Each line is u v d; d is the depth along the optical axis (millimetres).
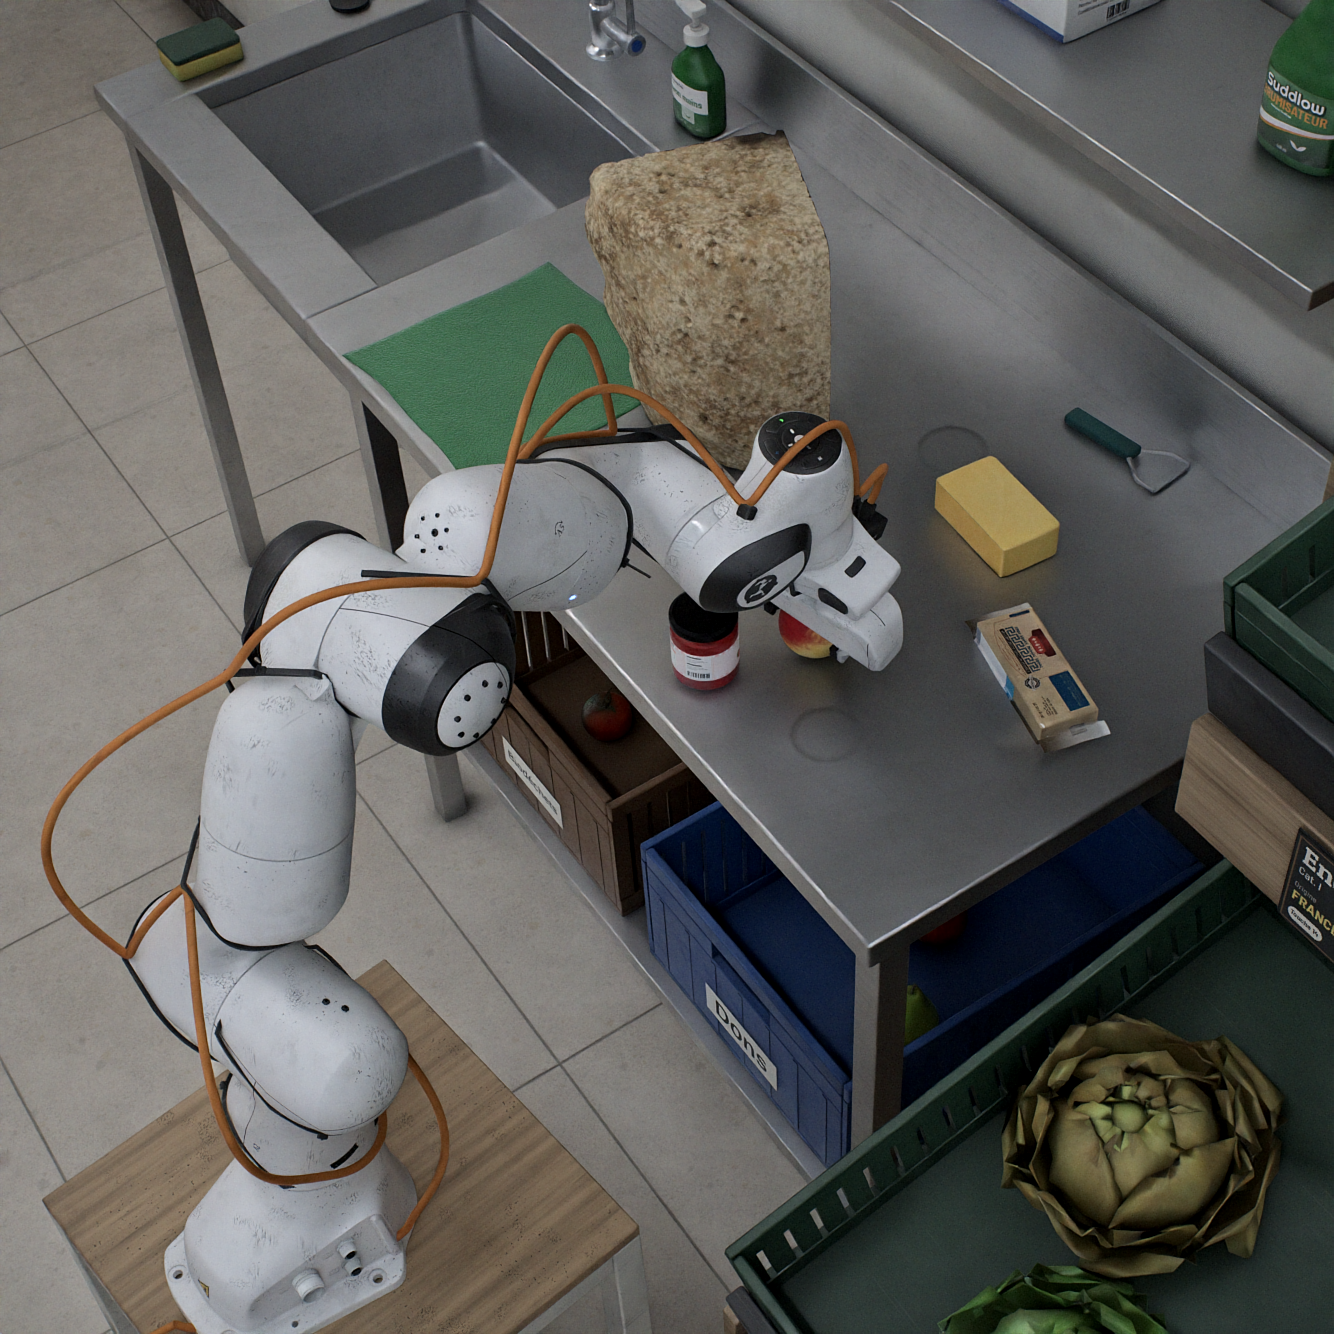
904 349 2407
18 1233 2717
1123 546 2187
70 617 3429
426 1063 2031
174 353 3850
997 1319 1828
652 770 2854
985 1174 1949
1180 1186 1793
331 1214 1819
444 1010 2903
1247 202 1709
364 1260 1876
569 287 2509
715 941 2436
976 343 2407
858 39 2493
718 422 2215
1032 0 1874
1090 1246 1845
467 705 1493
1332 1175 1874
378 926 3000
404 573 1521
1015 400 2341
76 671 3350
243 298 3943
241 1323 1841
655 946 2645
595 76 2797
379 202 3058
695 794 2636
